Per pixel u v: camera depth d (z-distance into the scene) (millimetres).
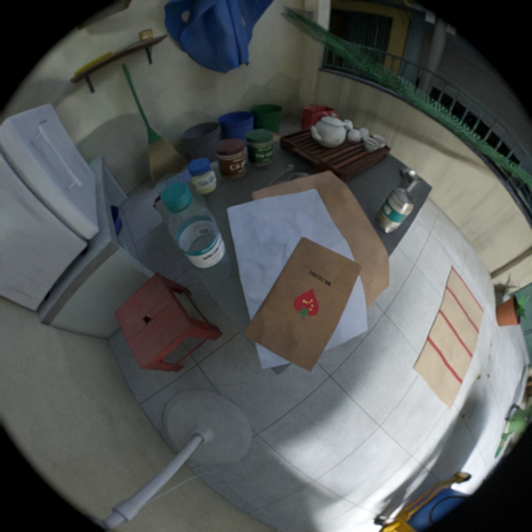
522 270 426
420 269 848
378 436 508
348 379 649
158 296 539
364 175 508
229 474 461
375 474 398
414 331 709
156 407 593
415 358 652
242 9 362
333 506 326
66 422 187
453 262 862
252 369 685
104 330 648
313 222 420
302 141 538
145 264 891
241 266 359
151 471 304
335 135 452
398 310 761
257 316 328
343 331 326
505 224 529
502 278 652
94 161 714
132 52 345
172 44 455
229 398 632
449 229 982
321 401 617
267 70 998
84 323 520
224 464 474
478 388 469
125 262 534
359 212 405
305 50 844
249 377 671
